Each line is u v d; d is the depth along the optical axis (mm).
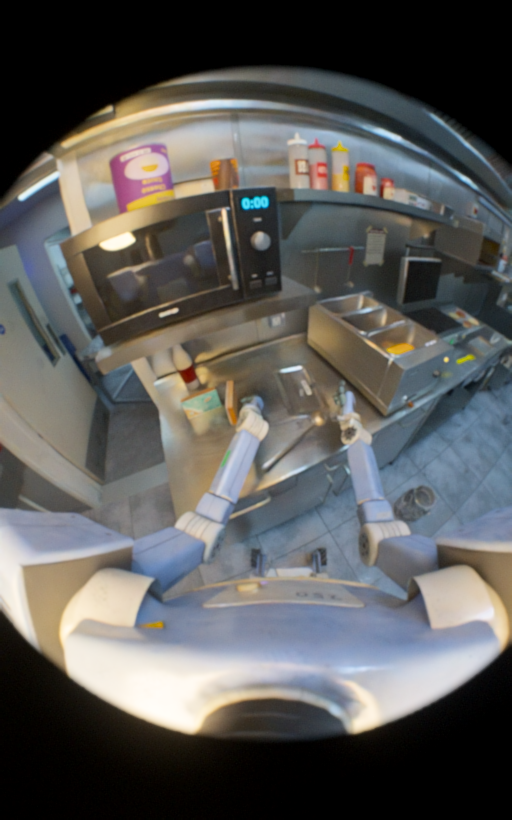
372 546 356
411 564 232
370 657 59
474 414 1825
